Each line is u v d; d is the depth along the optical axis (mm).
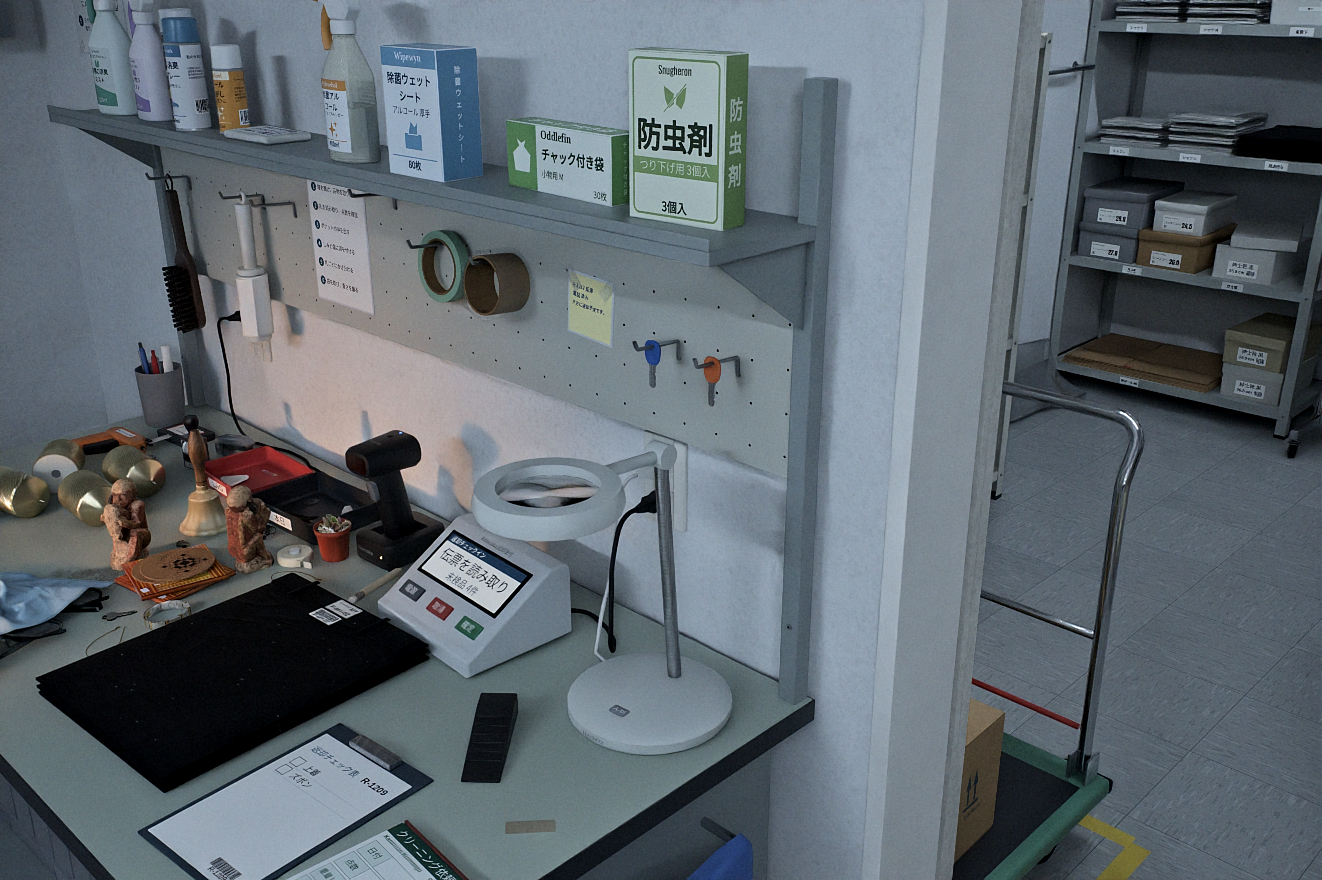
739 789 1492
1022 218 3780
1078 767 2419
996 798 2369
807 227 1276
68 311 2800
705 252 1175
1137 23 4548
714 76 1212
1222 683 3055
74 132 2624
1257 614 3371
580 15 1499
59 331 2797
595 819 1298
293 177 1997
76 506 1934
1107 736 2848
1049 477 4245
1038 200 4750
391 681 1544
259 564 1819
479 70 1657
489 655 1553
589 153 1387
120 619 1692
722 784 1463
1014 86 1283
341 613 1641
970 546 1469
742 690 1523
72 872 2070
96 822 1300
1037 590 3494
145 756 1361
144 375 2329
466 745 1419
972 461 1419
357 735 1433
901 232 1260
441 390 1919
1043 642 3232
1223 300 5053
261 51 2026
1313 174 4275
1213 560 3667
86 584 1782
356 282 1944
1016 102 1286
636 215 1325
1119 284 5337
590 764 1385
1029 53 1277
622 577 1725
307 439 2266
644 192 1309
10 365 2741
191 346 2438
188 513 1944
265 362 2301
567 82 1545
